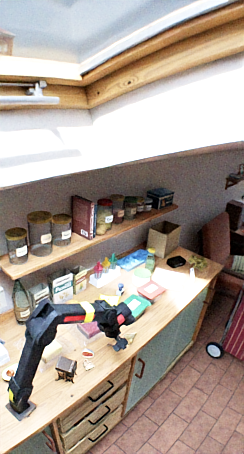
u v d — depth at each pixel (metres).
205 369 2.015
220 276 2.540
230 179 2.889
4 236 1.099
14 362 1.020
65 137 0.852
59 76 0.711
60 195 1.258
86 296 1.461
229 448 1.382
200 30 0.535
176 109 0.710
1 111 0.689
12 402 0.786
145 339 1.211
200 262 1.832
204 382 1.896
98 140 0.941
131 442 1.447
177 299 1.490
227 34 0.513
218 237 2.622
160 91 0.724
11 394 0.791
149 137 0.798
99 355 1.108
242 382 1.881
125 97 0.810
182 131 0.720
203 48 0.563
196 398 1.764
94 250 1.595
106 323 0.955
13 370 0.942
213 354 2.108
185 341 2.042
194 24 0.505
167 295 1.518
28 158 0.759
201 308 2.014
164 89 0.714
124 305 0.980
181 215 2.337
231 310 1.975
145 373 1.496
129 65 0.716
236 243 2.915
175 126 0.729
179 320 1.584
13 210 1.091
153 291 1.433
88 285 1.550
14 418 0.795
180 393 1.806
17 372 0.774
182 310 1.439
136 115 0.805
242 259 2.631
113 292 1.511
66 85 0.798
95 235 1.350
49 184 1.187
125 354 1.123
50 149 0.812
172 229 2.013
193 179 2.279
